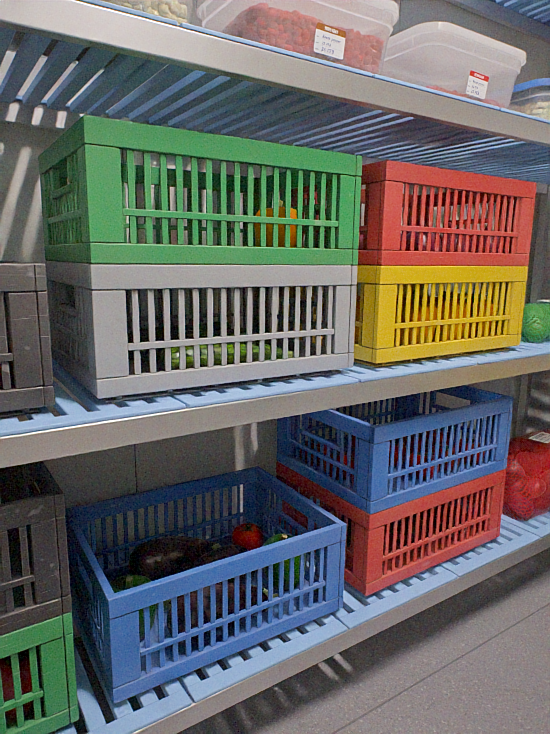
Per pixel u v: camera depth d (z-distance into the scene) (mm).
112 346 642
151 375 674
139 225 920
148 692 762
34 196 936
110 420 615
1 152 897
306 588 885
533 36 1553
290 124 969
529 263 1770
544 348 1128
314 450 1063
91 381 660
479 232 972
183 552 983
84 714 725
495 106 879
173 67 696
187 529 1076
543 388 1821
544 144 979
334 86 701
